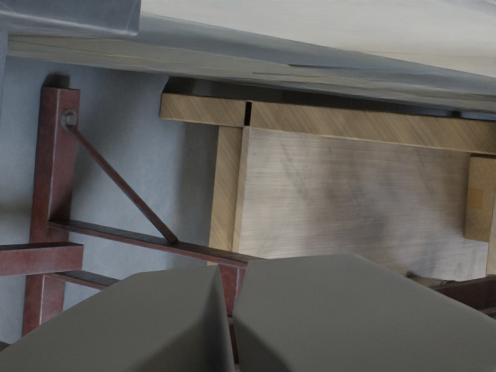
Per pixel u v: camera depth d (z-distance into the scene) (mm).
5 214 1645
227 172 1808
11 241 1661
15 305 1682
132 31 443
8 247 1500
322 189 1963
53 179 1657
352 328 107
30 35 960
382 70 987
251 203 1793
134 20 443
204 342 118
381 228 2155
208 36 718
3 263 1476
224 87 2040
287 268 133
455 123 1530
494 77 948
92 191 1789
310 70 1129
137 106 1853
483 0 386
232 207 1801
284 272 131
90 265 1805
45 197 1663
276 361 103
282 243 1879
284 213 1874
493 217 1471
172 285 131
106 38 898
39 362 107
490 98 1514
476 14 425
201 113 1836
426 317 108
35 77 1662
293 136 1869
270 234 1847
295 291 122
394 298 116
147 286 132
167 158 1932
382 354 99
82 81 1743
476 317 107
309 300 118
